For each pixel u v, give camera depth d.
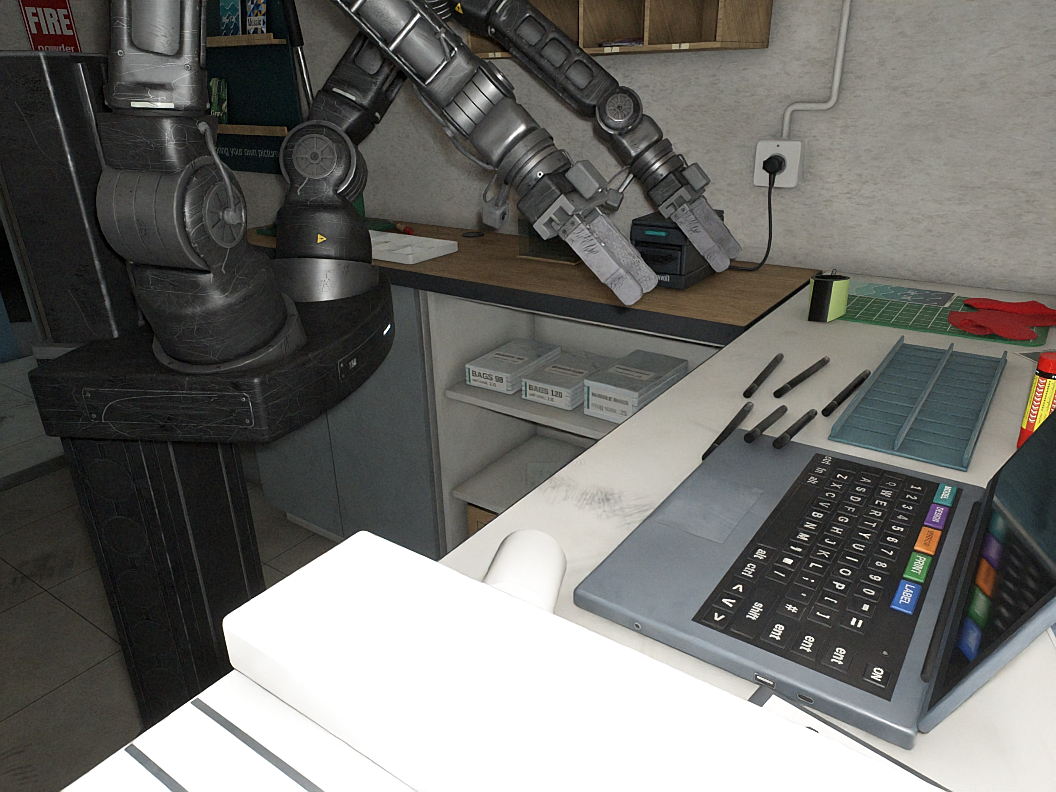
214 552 1.159
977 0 1.210
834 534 0.607
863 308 1.225
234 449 1.209
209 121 0.722
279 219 1.073
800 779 0.221
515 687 0.255
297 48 1.799
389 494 1.886
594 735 0.236
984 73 1.234
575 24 1.563
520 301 1.408
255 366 0.809
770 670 0.475
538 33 1.078
